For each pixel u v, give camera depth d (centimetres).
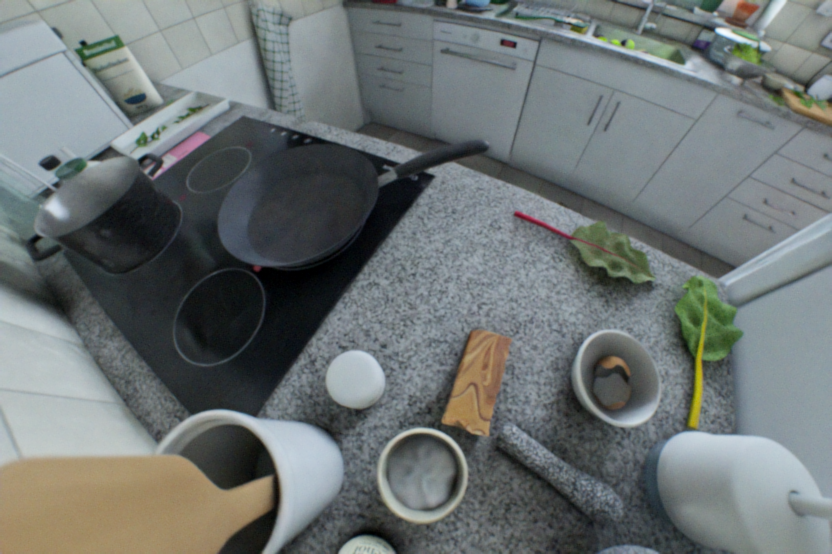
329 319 36.0
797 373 23.8
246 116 63.8
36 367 22.3
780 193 103.7
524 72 131.1
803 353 24.0
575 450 27.4
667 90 103.5
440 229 43.8
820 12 82.2
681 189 131.4
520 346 34.2
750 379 29.0
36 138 46.7
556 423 29.1
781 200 105.3
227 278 38.3
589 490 22.6
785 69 102.6
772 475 15.8
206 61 98.0
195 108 69.3
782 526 14.1
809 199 97.9
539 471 24.7
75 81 48.7
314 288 37.7
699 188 125.3
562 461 25.1
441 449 25.2
